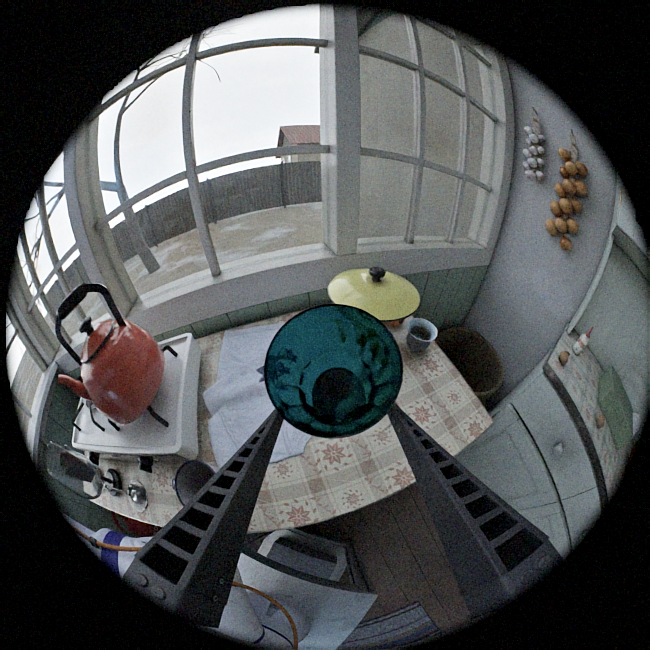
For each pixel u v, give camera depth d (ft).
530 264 1.710
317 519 0.680
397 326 1.653
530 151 0.737
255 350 1.469
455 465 0.173
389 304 1.173
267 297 1.667
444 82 0.524
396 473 0.850
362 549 1.713
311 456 0.942
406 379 1.284
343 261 1.686
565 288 1.220
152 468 0.707
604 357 0.608
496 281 2.426
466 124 0.934
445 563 1.165
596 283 0.577
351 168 1.128
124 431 0.662
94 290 0.442
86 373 0.404
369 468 0.885
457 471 0.166
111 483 0.418
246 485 0.180
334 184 1.225
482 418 1.007
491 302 2.638
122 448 0.555
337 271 1.738
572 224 0.729
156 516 0.461
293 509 0.717
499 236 2.079
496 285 2.448
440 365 1.350
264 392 1.206
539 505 0.552
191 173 0.840
